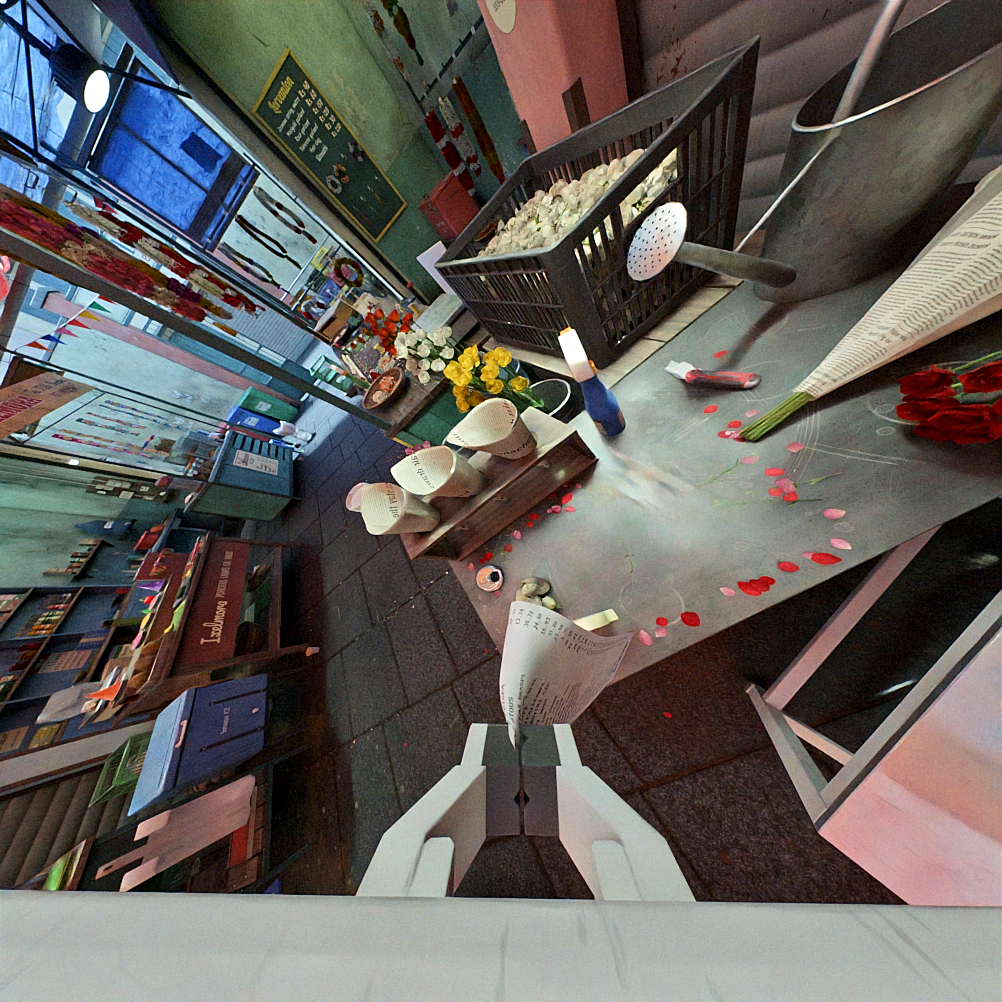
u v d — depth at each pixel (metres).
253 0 1.853
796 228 0.347
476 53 1.699
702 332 0.491
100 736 1.866
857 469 0.314
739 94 0.340
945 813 0.294
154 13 1.635
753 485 0.362
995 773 0.288
